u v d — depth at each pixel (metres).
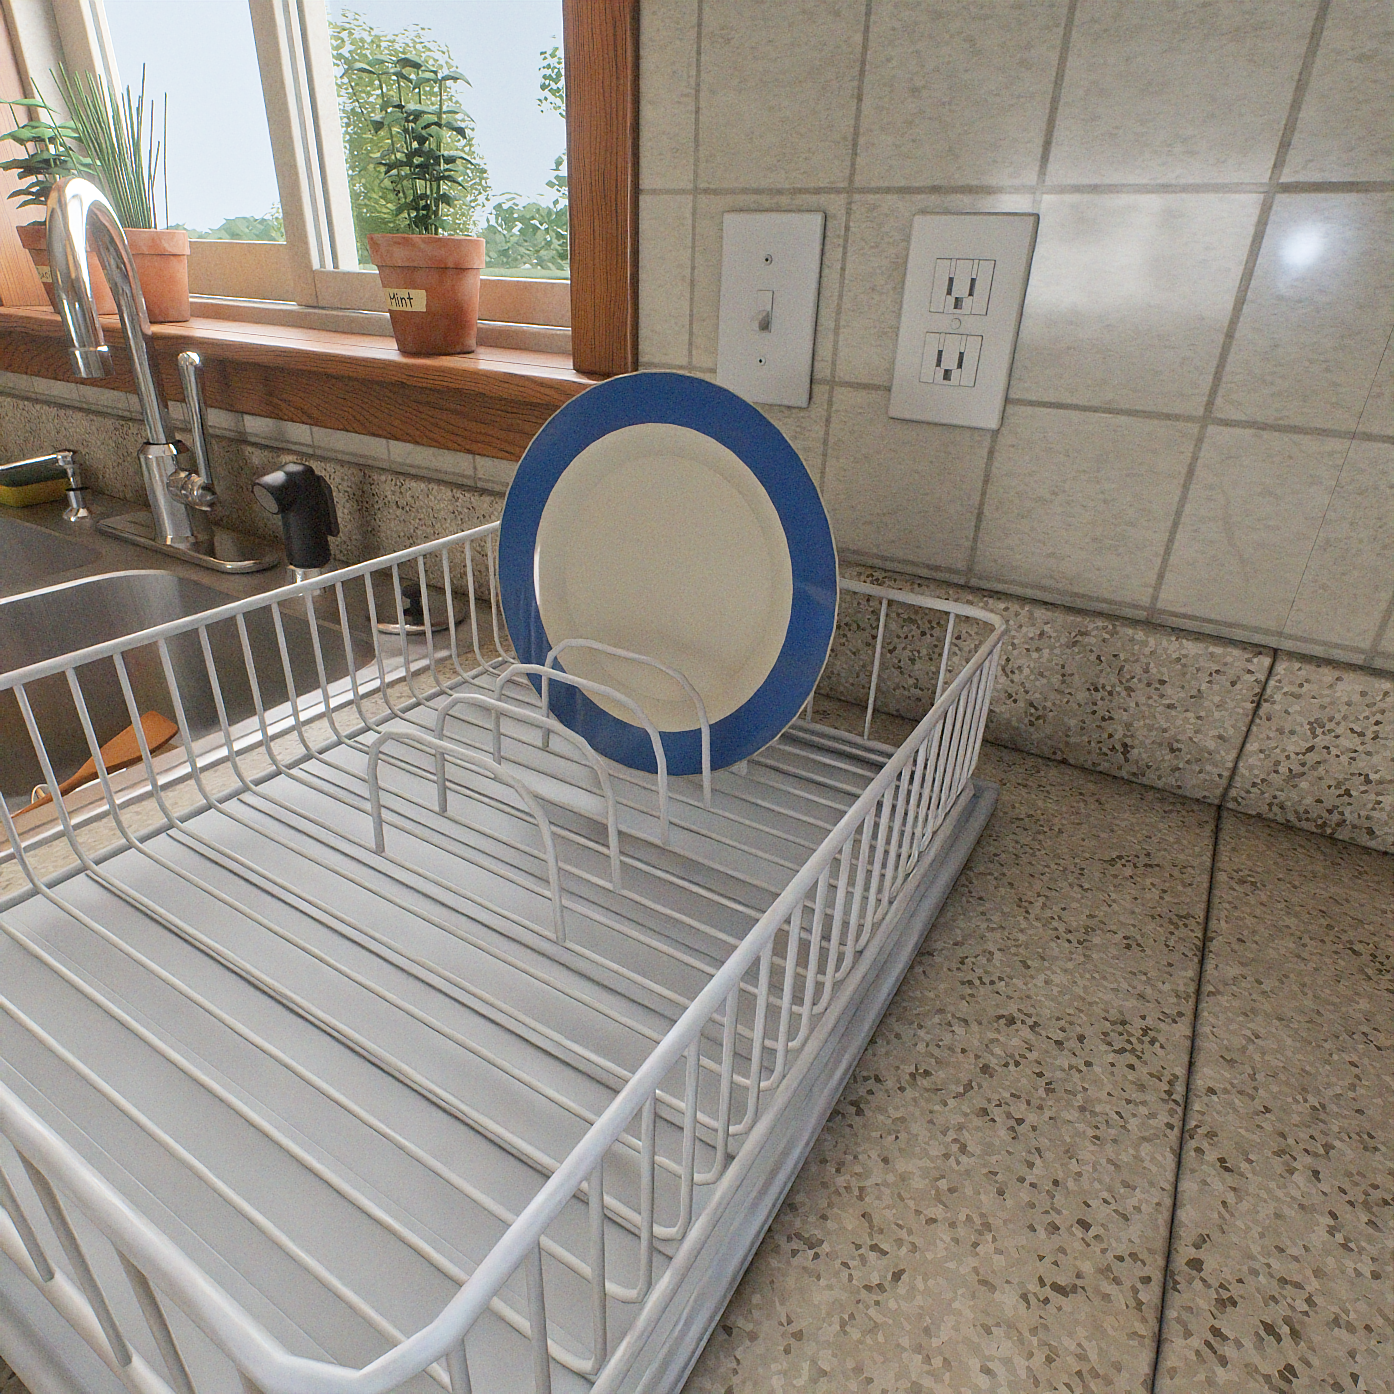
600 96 0.564
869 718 0.521
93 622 0.819
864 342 0.542
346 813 0.478
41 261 0.962
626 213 0.585
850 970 0.384
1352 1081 0.346
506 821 0.476
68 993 0.358
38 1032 0.311
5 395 1.125
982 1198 0.298
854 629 0.605
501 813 0.483
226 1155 0.297
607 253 0.603
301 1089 0.321
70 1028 0.342
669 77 0.544
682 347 0.608
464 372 0.666
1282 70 0.399
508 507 0.489
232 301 1.023
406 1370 0.140
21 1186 0.285
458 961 0.381
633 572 0.471
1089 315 0.474
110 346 0.967
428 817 0.477
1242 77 0.407
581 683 0.411
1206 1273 0.277
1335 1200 0.301
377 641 0.517
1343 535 0.451
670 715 0.470
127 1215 0.160
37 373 1.072
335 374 0.744
